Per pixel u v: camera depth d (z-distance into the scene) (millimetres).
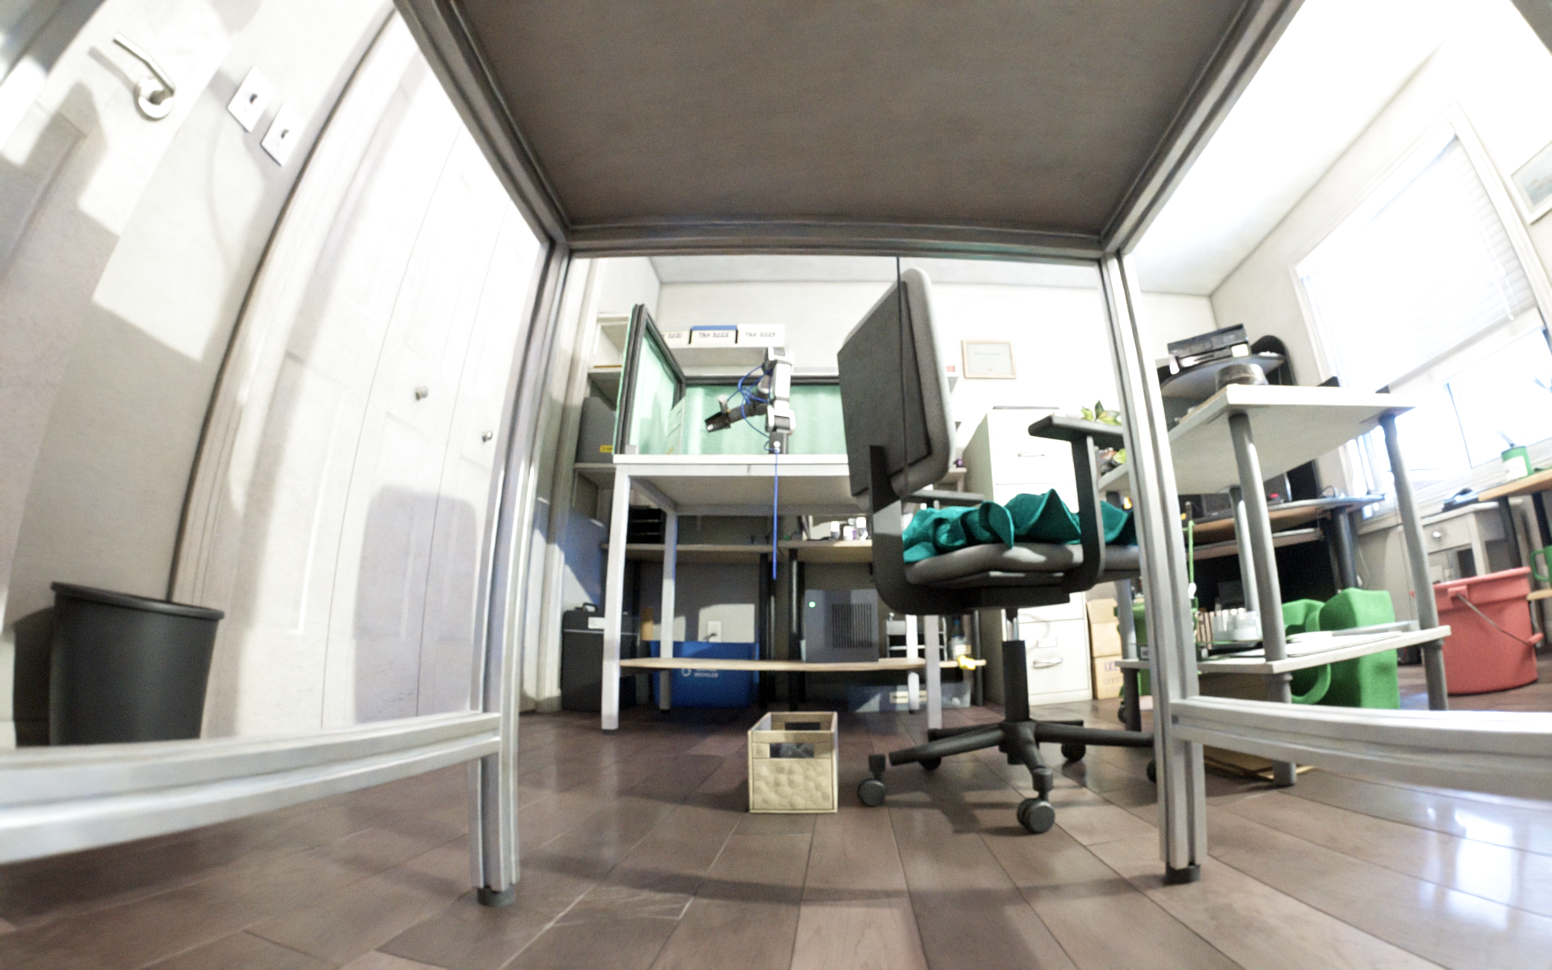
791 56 566
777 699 2988
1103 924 506
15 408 343
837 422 2839
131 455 600
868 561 3221
